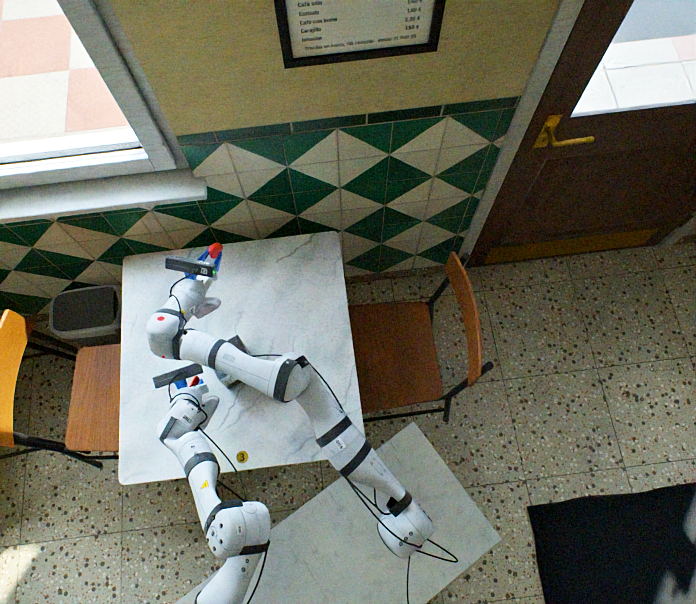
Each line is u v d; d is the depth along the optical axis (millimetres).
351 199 1883
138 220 1844
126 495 2284
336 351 1711
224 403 1664
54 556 2211
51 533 2240
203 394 1675
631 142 1768
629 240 2506
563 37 1295
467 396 2390
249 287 1790
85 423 1941
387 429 2350
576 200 2098
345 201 1890
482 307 2526
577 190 2026
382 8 1162
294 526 1534
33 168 1564
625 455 2292
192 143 1510
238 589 1092
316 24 1180
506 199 2017
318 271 1804
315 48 1241
